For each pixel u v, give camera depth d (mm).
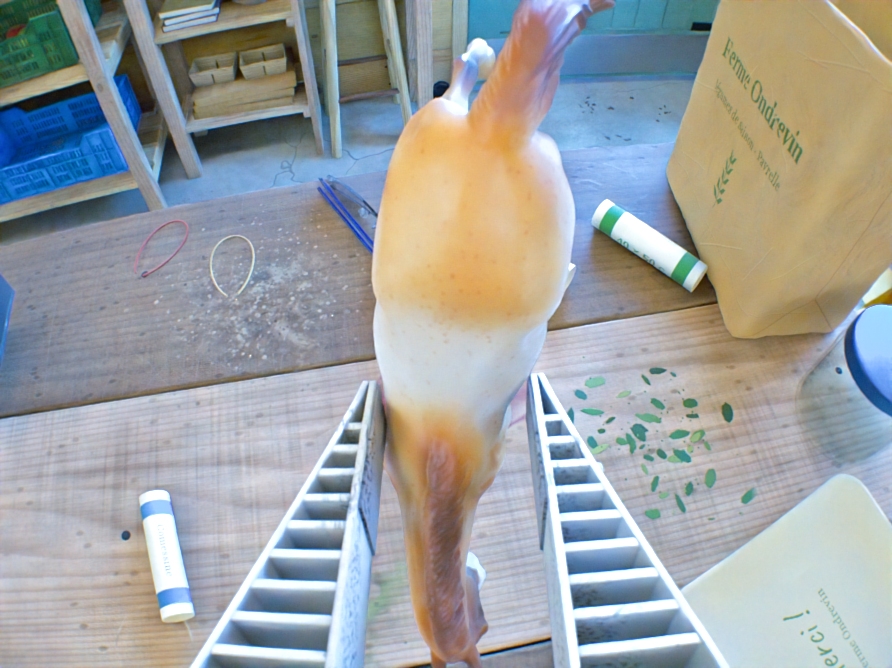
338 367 425
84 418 398
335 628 117
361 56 1896
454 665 320
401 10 1779
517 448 394
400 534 362
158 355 428
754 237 391
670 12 1932
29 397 406
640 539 130
